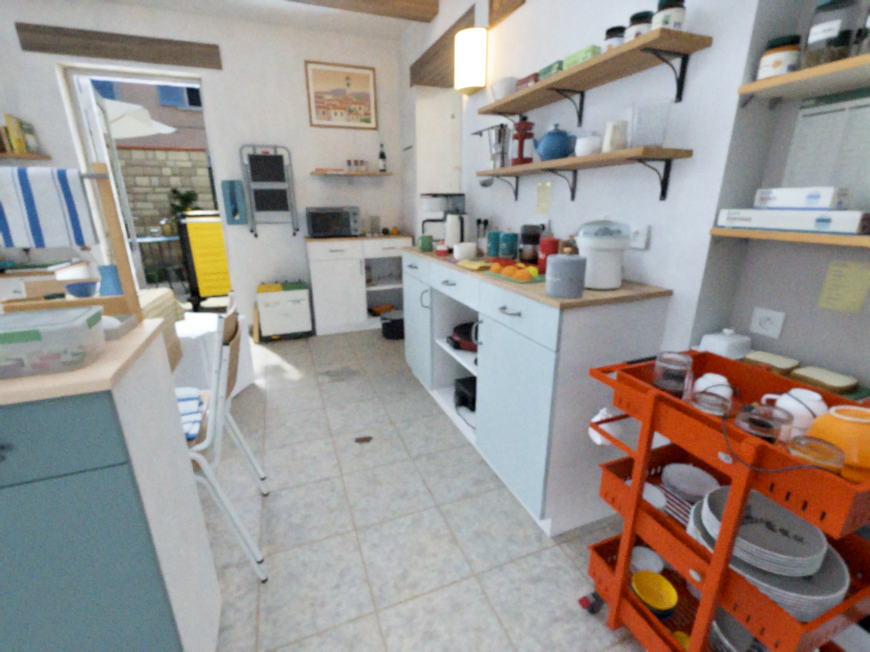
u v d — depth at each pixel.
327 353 3.229
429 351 2.310
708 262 1.207
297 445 2.013
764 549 0.784
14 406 0.609
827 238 0.919
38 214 0.764
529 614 1.183
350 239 3.466
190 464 1.070
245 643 1.112
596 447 1.405
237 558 1.377
